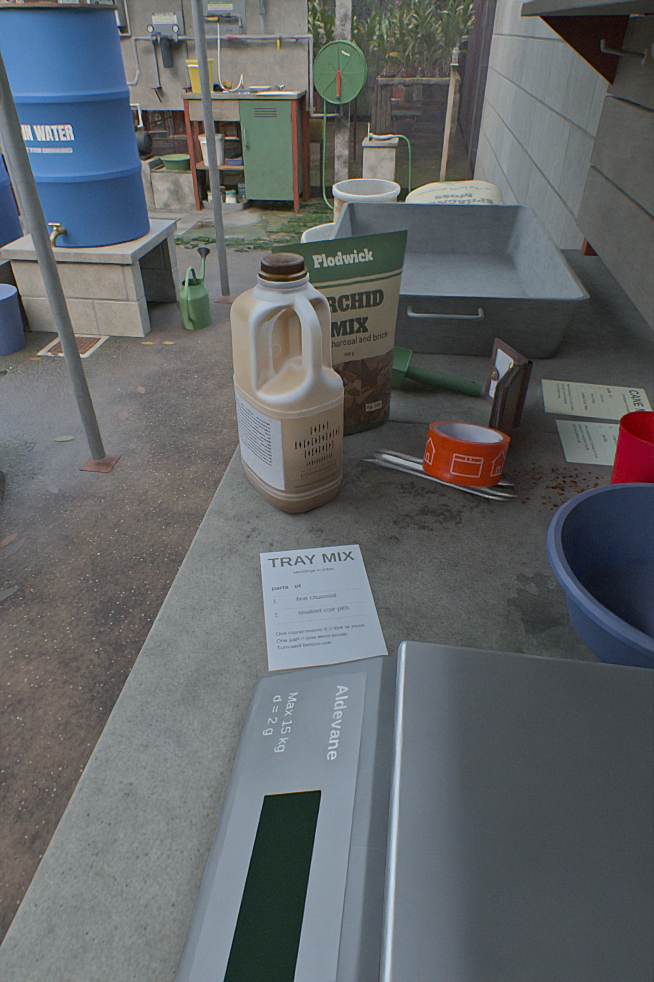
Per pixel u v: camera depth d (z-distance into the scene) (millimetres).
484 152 4540
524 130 2792
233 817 380
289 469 645
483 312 948
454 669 391
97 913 382
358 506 705
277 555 639
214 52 4985
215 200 3187
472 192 2599
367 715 395
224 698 503
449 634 554
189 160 5247
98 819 427
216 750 467
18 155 1590
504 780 333
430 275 1352
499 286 1290
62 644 1545
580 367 988
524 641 547
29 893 391
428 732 356
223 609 581
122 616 1618
